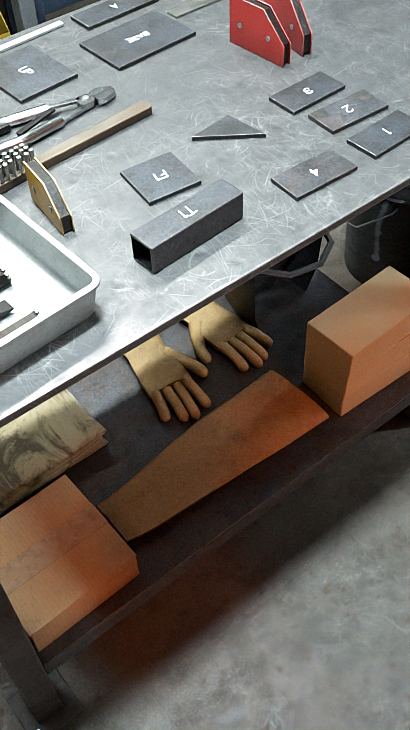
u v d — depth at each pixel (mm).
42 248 891
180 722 1415
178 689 1451
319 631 1511
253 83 1150
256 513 1476
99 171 1029
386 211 1874
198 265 911
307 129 1073
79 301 826
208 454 1490
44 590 1295
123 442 1560
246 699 1436
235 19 1191
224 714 1421
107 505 1447
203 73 1172
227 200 923
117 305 874
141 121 1098
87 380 1663
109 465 1528
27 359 829
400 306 1504
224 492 1481
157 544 1418
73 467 1527
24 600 1285
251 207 973
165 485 1458
